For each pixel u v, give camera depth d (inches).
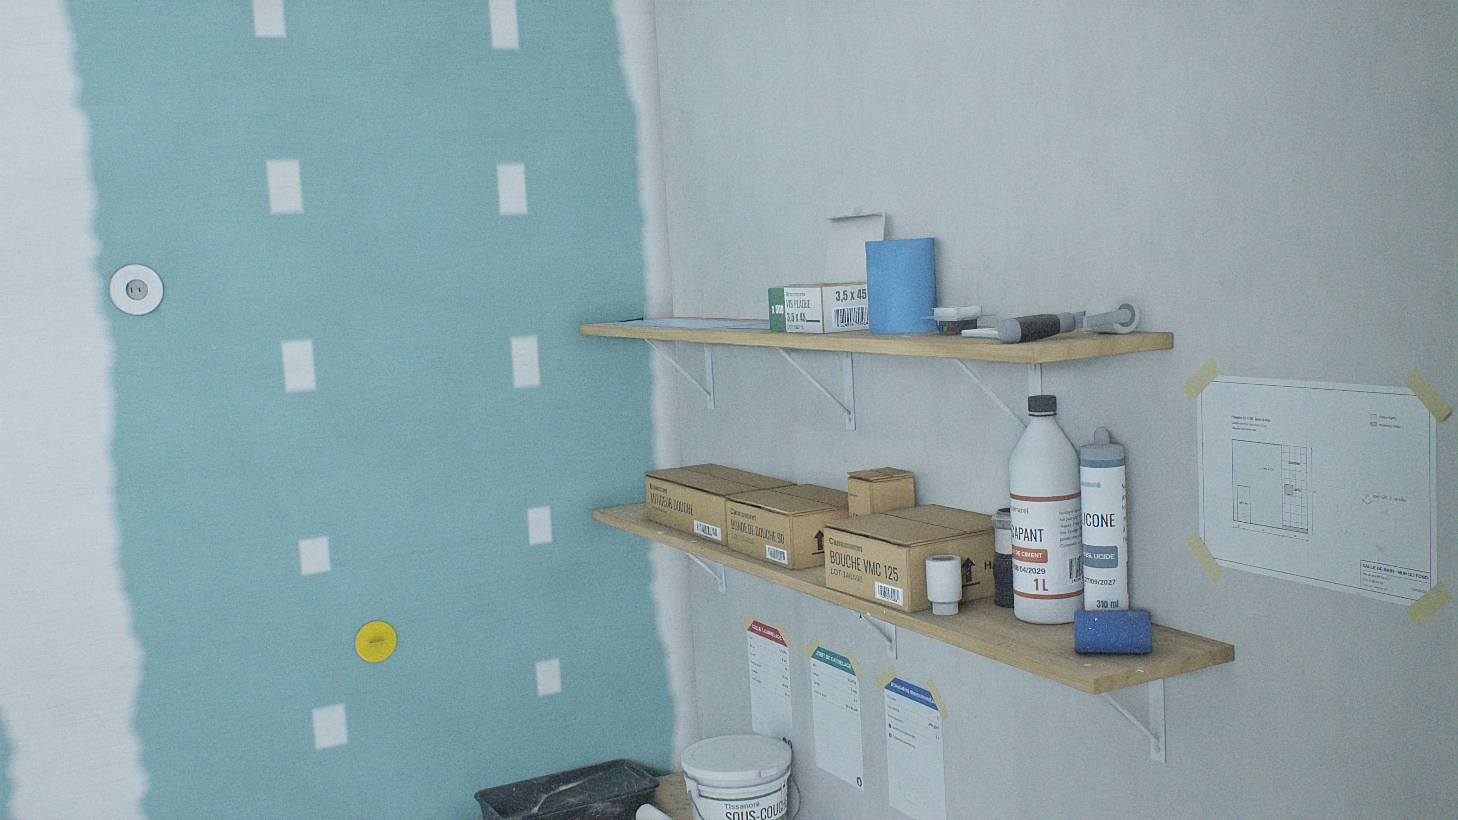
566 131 104.72
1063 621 68.19
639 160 107.48
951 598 70.91
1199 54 61.90
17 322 89.30
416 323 100.67
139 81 91.52
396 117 99.06
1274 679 61.73
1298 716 60.79
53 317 90.20
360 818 101.28
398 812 102.50
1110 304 65.19
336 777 100.30
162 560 94.12
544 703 107.00
